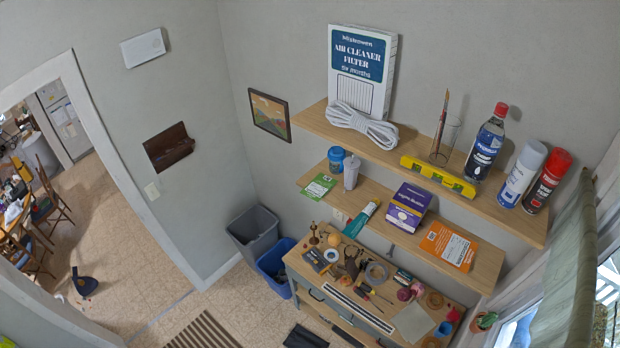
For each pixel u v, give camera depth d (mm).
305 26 945
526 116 592
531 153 501
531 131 600
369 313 1186
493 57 578
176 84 1255
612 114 394
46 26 622
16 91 614
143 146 1242
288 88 1213
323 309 1659
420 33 685
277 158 1629
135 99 1112
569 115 494
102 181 3234
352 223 991
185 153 1477
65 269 2153
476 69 631
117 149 1137
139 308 1967
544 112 546
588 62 392
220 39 1326
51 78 730
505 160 703
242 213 2086
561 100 494
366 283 1314
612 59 337
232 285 2208
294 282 1653
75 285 1832
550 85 500
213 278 2190
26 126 4491
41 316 933
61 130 3134
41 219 2145
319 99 1121
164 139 1327
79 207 2857
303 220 1857
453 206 939
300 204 1755
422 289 1194
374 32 714
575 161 530
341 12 813
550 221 665
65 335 1114
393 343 1118
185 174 1555
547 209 601
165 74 1180
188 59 1241
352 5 771
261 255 2086
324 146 1271
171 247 1666
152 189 1397
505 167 714
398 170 750
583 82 426
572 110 482
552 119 537
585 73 411
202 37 1238
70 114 3174
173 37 1116
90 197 2998
